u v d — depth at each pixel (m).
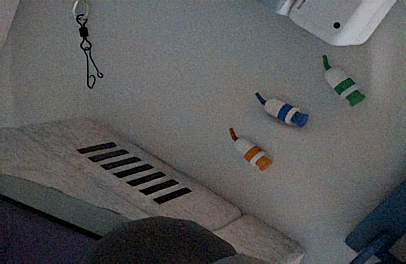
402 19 0.378
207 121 0.460
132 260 0.066
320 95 0.412
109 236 0.070
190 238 0.069
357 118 0.402
